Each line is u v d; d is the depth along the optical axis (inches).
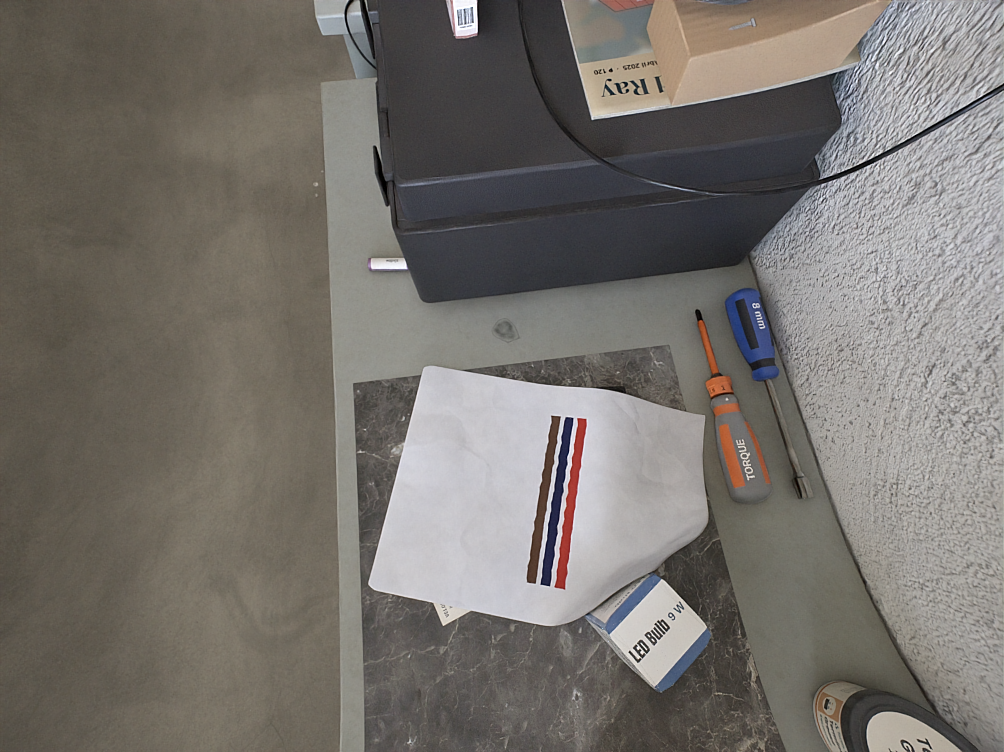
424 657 19.76
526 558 20.70
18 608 48.63
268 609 47.78
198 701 45.81
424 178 17.17
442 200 18.05
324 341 56.01
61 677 46.92
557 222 19.28
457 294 23.74
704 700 19.24
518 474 21.80
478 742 18.91
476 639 19.92
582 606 19.12
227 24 69.88
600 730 18.97
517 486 21.63
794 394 23.08
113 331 56.69
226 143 64.35
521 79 18.40
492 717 19.13
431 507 21.43
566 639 19.88
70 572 49.27
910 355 17.17
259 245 59.85
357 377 23.37
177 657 46.83
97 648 47.35
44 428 53.47
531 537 20.93
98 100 65.95
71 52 67.72
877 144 17.73
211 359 55.54
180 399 54.19
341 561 20.92
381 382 23.23
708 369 23.24
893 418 18.08
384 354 23.70
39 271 58.92
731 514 21.27
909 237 16.83
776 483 21.63
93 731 45.72
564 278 23.57
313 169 63.06
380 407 22.86
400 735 19.02
